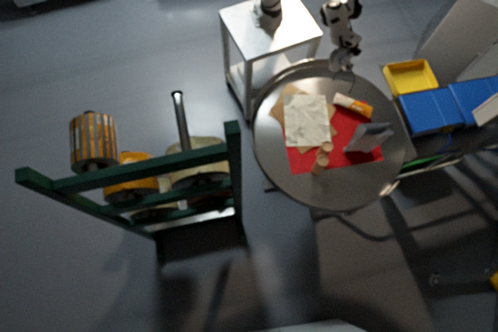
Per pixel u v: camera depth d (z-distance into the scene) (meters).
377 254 2.181
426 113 1.597
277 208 2.279
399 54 2.705
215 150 0.933
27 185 0.808
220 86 2.578
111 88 2.572
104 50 2.693
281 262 2.165
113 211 1.253
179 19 2.796
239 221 2.130
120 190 1.215
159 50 2.688
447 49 2.265
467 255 2.173
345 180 1.517
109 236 2.206
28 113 2.503
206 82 2.589
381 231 2.231
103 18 2.809
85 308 2.051
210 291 2.103
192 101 2.535
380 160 1.548
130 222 1.583
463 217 2.260
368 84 1.682
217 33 2.745
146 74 2.613
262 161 1.543
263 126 1.599
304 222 2.250
